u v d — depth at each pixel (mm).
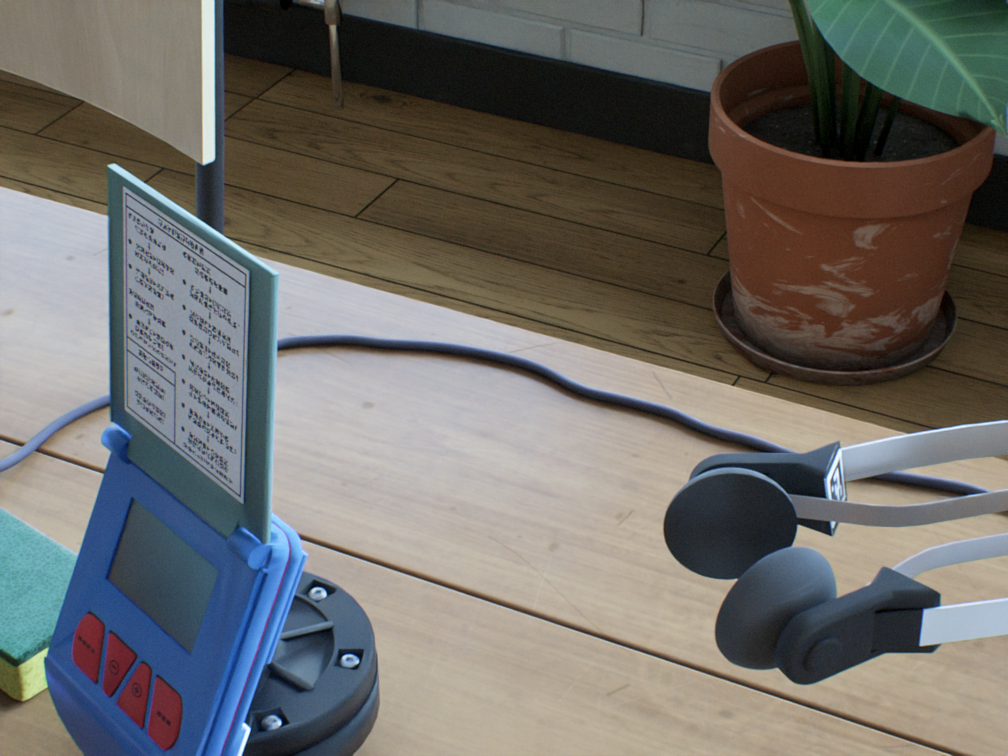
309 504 902
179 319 612
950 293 2448
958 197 2170
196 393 616
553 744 779
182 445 631
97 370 990
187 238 595
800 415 955
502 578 859
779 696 801
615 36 2708
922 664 814
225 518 622
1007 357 2334
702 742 779
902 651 583
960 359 2332
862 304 2235
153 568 651
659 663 815
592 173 2699
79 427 951
